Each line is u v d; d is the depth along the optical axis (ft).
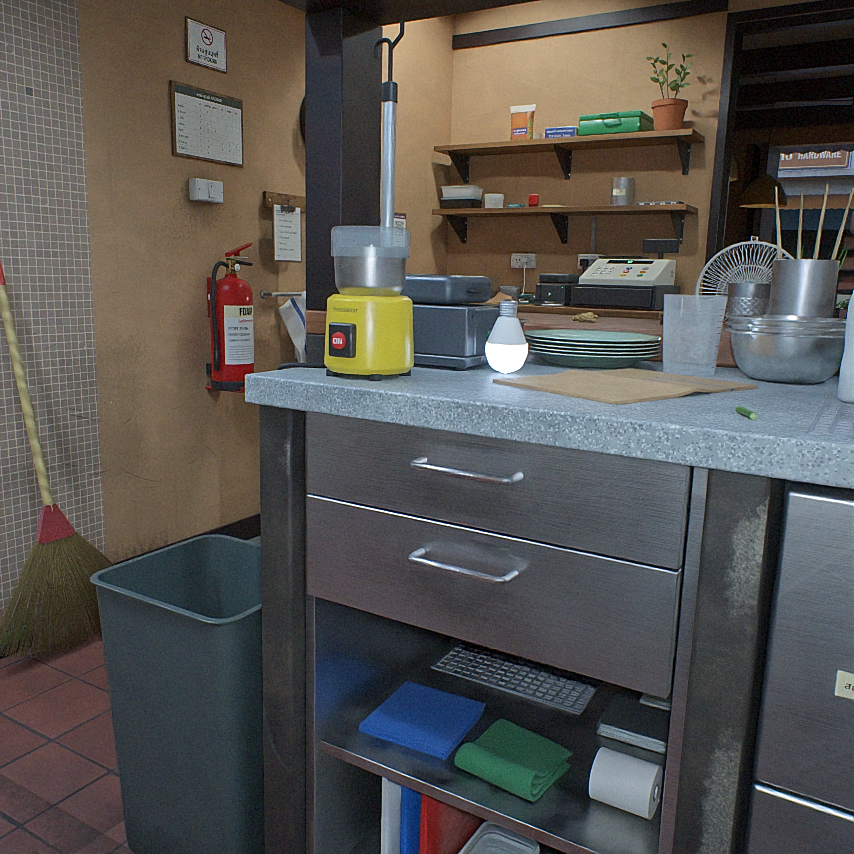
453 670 4.628
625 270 10.883
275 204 9.642
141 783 4.492
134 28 7.876
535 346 4.241
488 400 2.969
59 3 7.182
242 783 4.199
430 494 3.241
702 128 11.252
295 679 3.800
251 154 9.439
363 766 3.795
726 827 2.766
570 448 2.776
